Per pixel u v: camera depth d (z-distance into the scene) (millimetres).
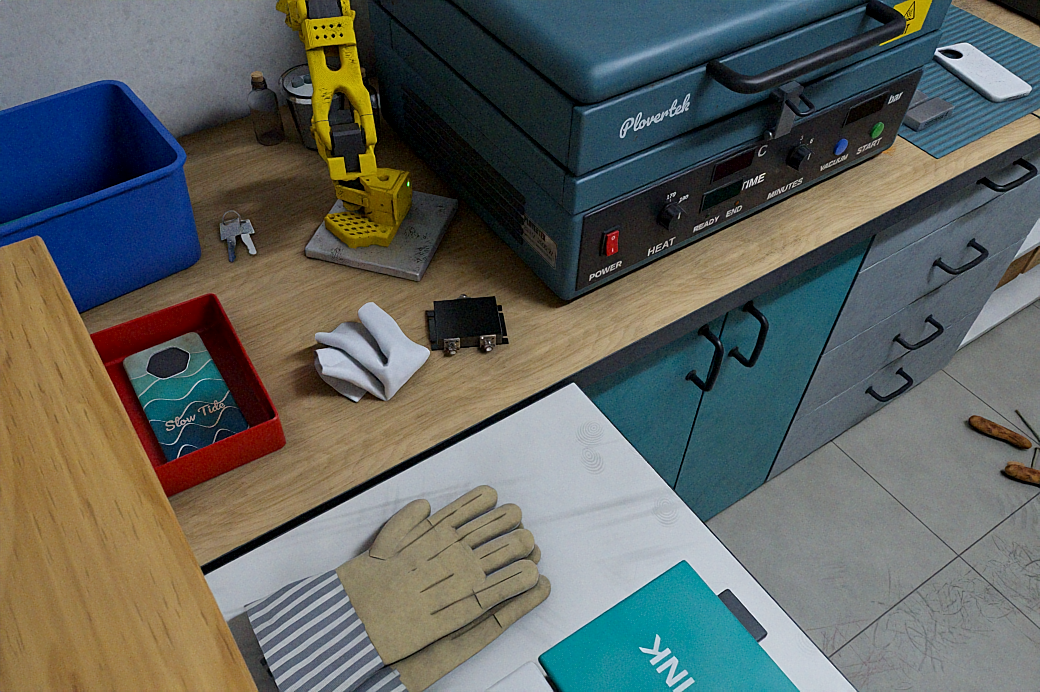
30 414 280
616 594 780
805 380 1554
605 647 566
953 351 2005
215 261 1054
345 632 717
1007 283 2233
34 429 276
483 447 882
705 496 1652
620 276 1058
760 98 967
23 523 254
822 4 924
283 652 702
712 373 1198
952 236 1509
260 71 1229
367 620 722
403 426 897
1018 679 1657
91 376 291
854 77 1045
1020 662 1679
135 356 929
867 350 1645
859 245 1304
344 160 923
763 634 585
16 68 1048
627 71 818
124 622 235
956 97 1344
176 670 227
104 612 236
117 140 1084
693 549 812
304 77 1166
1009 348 2229
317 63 905
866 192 1183
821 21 948
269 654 701
